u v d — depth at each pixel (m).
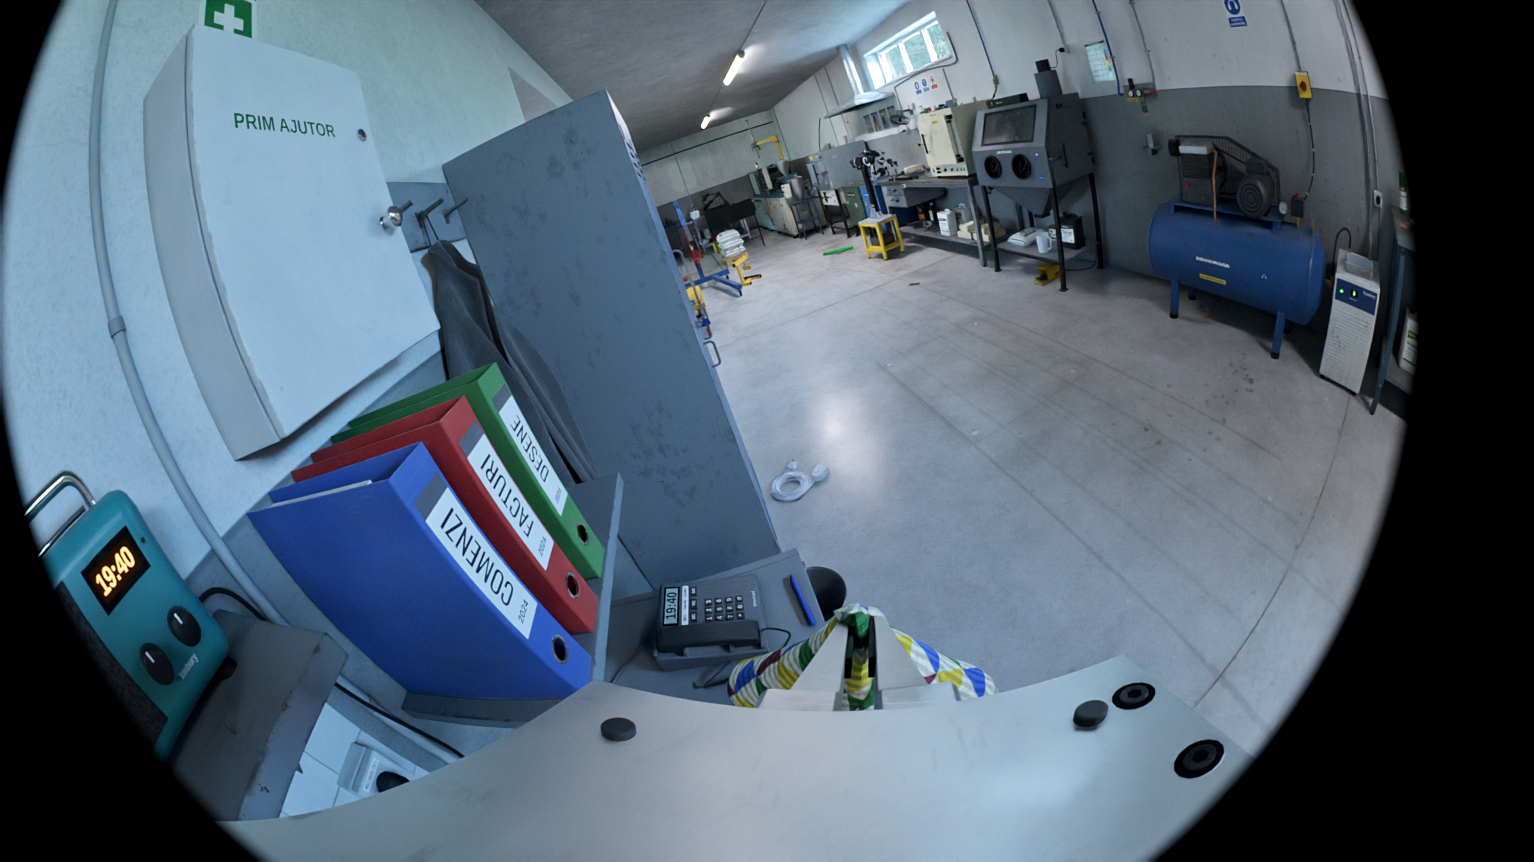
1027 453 1.526
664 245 1.239
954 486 1.580
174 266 0.207
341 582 0.270
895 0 3.567
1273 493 0.456
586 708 0.055
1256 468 0.602
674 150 10.400
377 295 0.470
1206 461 0.844
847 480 1.909
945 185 3.754
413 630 0.289
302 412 0.291
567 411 1.130
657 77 4.341
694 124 8.824
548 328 1.153
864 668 0.104
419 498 0.269
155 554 0.074
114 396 0.113
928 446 1.886
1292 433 0.506
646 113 6.028
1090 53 1.955
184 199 0.196
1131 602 0.674
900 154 5.436
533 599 0.346
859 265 5.043
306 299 0.338
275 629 0.144
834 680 0.075
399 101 0.849
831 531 1.648
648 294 1.157
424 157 0.938
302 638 0.141
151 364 0.175
